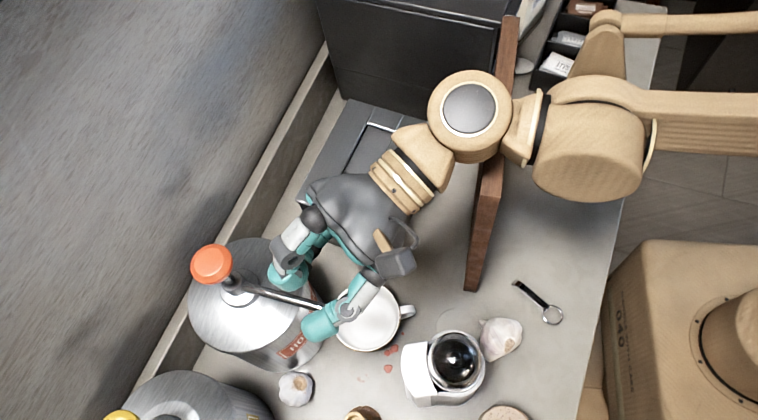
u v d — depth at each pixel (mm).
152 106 586
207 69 659
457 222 868
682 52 2063
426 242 858
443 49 772
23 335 514
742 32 381
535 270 817
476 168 909
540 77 927
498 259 832
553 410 728
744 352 704
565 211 855
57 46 455
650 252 883
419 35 765
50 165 483
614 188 422
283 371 781
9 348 504
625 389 938
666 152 1881
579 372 745
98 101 513
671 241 889
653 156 1879
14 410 535
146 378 711
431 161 436
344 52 869
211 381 610
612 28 400
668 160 1866
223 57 683
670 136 427
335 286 843
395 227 441
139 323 683
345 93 978
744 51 1603
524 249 834
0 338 491
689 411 775
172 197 669
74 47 470
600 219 843
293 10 817
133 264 637
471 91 425
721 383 784
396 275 373
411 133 442
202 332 636
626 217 1790
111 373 659
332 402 765
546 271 815
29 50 433
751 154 421
